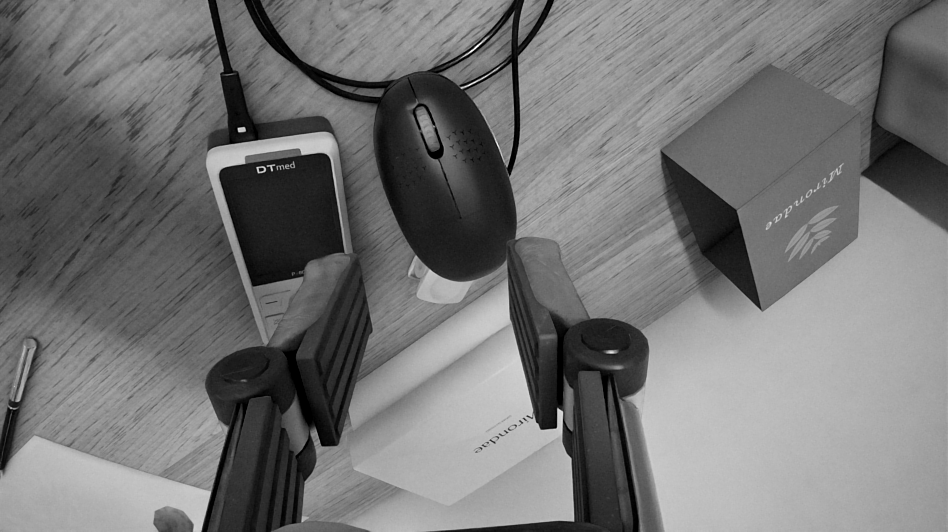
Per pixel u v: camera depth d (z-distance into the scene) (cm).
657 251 39.2
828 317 39.9
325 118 23.2
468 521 45.2
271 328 26.3
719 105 31.7
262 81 21.5
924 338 35.3
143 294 25.7
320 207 23.0
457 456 35.4
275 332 10.3
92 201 21.8
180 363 29.5
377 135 22.7
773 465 36.3
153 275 25.3
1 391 25.9
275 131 21.8
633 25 26.2
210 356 30.0
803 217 30.7
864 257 40.9
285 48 20.4
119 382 28.7
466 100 22.5
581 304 10.4
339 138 24.4
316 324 10.3
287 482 8.4
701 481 38.1
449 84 22.3
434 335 35.1
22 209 20.8
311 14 20.6
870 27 32.3
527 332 10.8
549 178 30.7
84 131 19.9
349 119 24.0
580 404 7.9
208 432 34.1
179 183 22.9
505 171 24.1
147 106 20.4
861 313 38.8
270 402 8.4
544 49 25.3
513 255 12.5
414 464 34.0
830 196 30.4
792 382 38.7
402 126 21.6
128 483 34.4
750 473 36.8
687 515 37.3
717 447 38.9
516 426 35.6
